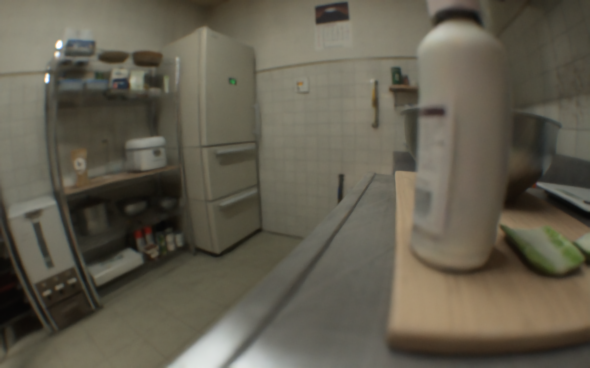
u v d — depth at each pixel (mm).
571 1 174
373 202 257
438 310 72
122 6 1163
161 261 1478
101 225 1123
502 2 567
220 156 1636
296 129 1892
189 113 1507
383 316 90
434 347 63
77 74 1038
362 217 213
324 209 1949
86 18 945
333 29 1551
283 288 110
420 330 65
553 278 66
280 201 2116
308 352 75
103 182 1085
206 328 1020
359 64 1551
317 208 1974
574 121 327
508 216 153
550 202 214
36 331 642
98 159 1317
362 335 81
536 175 150
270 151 2043
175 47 1447
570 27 229
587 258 63
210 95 1466
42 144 912
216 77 1486
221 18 1936
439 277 92
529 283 70
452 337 60
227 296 1291
